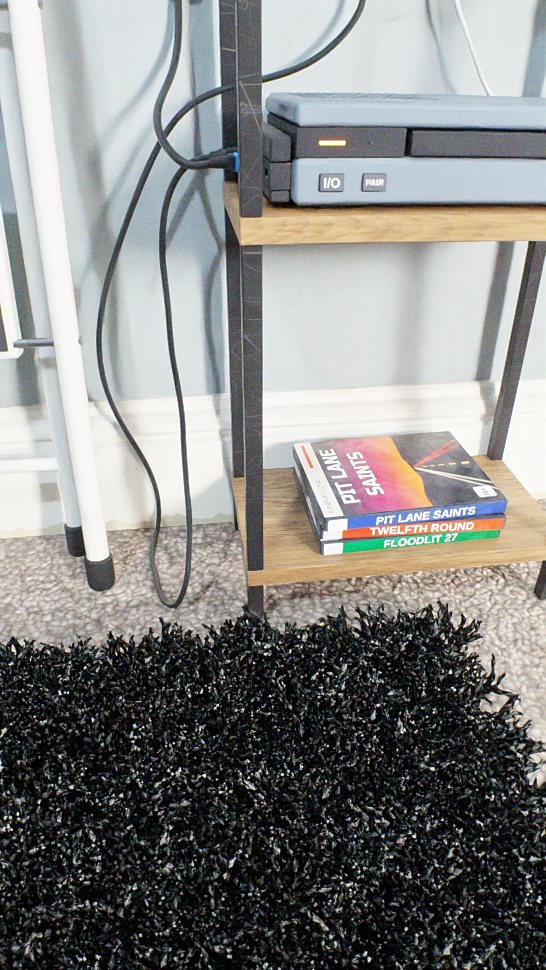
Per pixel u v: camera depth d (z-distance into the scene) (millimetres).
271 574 577
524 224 438
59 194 501
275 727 466
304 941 365
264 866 404
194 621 619
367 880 391
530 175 428
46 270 520
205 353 660
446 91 556
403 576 673
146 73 522
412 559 589
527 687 553
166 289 547
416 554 592
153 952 354
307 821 413
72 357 551
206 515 743
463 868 387
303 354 674
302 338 664
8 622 615
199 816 423
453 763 462
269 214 422
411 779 442
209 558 697
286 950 357
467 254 638
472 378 714
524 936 377
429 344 686
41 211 499
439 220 430
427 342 684
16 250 583
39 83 462
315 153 408
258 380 477
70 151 546
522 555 604
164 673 518
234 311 602
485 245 635
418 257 634
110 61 514
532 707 535
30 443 671
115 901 375
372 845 410
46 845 395
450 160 420
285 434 702
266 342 662
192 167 472
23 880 381
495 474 706
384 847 396
